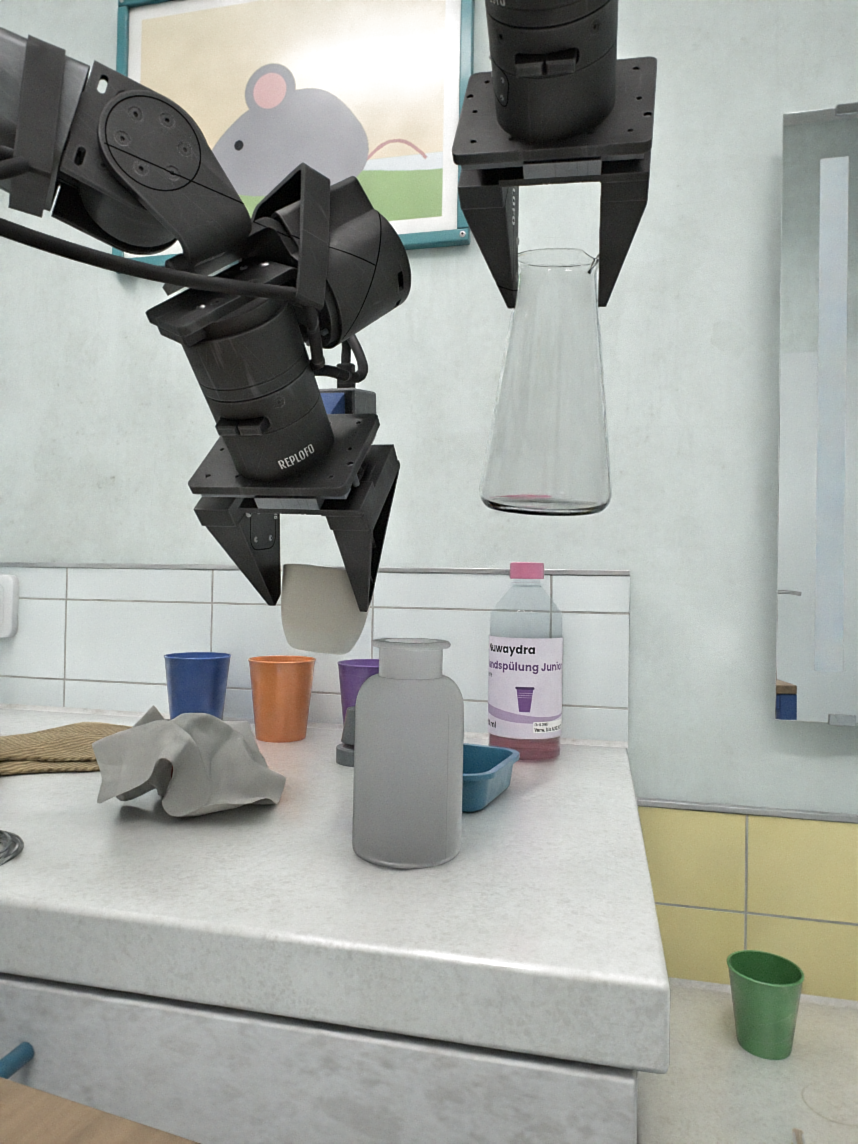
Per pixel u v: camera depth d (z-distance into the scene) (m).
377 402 0.876
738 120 0.794
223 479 0.450
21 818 0.526
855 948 0.749
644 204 0.412
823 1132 0.573
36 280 0.981
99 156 0.348
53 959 0.388
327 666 0.875
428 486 0.861
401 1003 0.347
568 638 0.815
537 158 0.393
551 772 0.684
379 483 0.460
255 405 0.404
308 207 0.394
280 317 0.388
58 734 0.742
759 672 0.781
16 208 0.378
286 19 0.900
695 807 0.782
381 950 0.350
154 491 0.938
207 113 0.921
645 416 0.810
